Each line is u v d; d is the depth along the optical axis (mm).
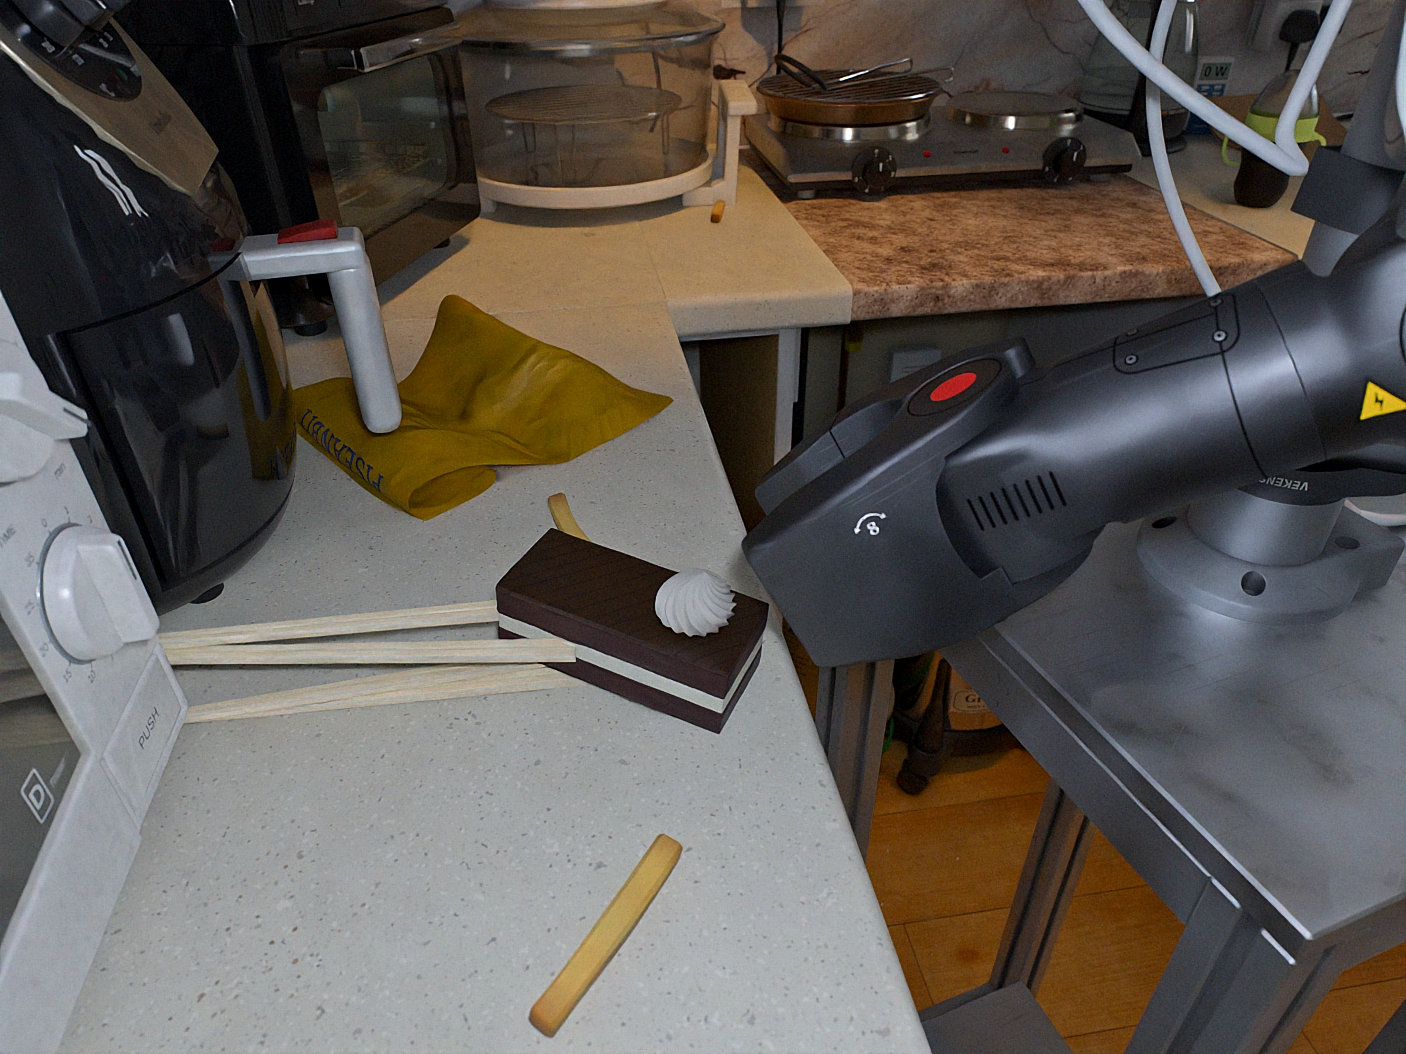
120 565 334
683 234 1050
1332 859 353
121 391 408
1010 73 1409
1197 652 450
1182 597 484
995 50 1387
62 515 337
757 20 1314
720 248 1007
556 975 332
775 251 996
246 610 504
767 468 1085
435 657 423
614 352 782
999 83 1415
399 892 360
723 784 402
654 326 828
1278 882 345
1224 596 469
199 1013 322
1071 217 1092
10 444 296
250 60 673
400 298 894
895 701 1539
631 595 435
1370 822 367
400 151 981
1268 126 1048
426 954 339
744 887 360
